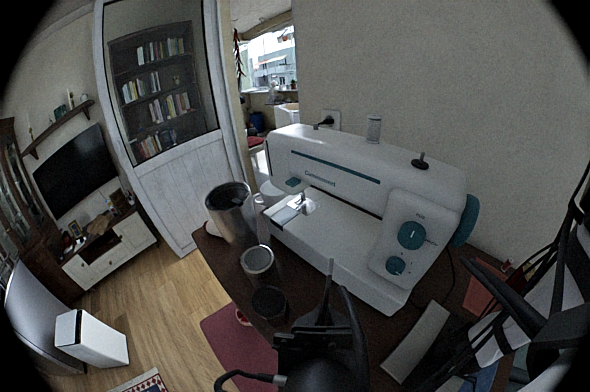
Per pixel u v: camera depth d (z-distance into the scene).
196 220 1.337
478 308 0.243
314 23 0.427
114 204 0.953
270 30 2.621
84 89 0.567
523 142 0.195
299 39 0.501
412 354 0.212
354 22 0.352
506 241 0.303
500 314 0.074
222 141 1.278
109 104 0.538
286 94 3.252
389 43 0.333
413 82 0.355
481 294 0.267
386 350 0.241
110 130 0.606
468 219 0.164
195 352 0.710
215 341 0.471
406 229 0.194
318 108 0.622
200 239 0.506
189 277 1.163
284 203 0.492
